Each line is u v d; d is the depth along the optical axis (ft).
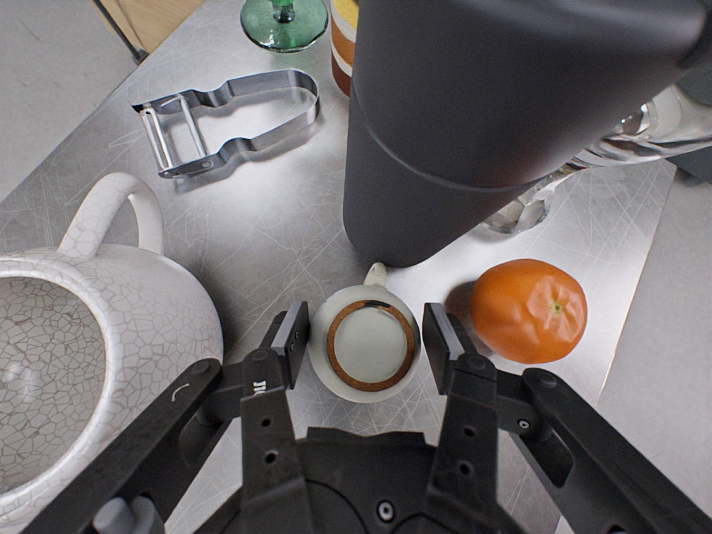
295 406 0.569
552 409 0.239
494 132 0.192
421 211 0.326
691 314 2.970
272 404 0.234
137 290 0.390
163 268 0.465
